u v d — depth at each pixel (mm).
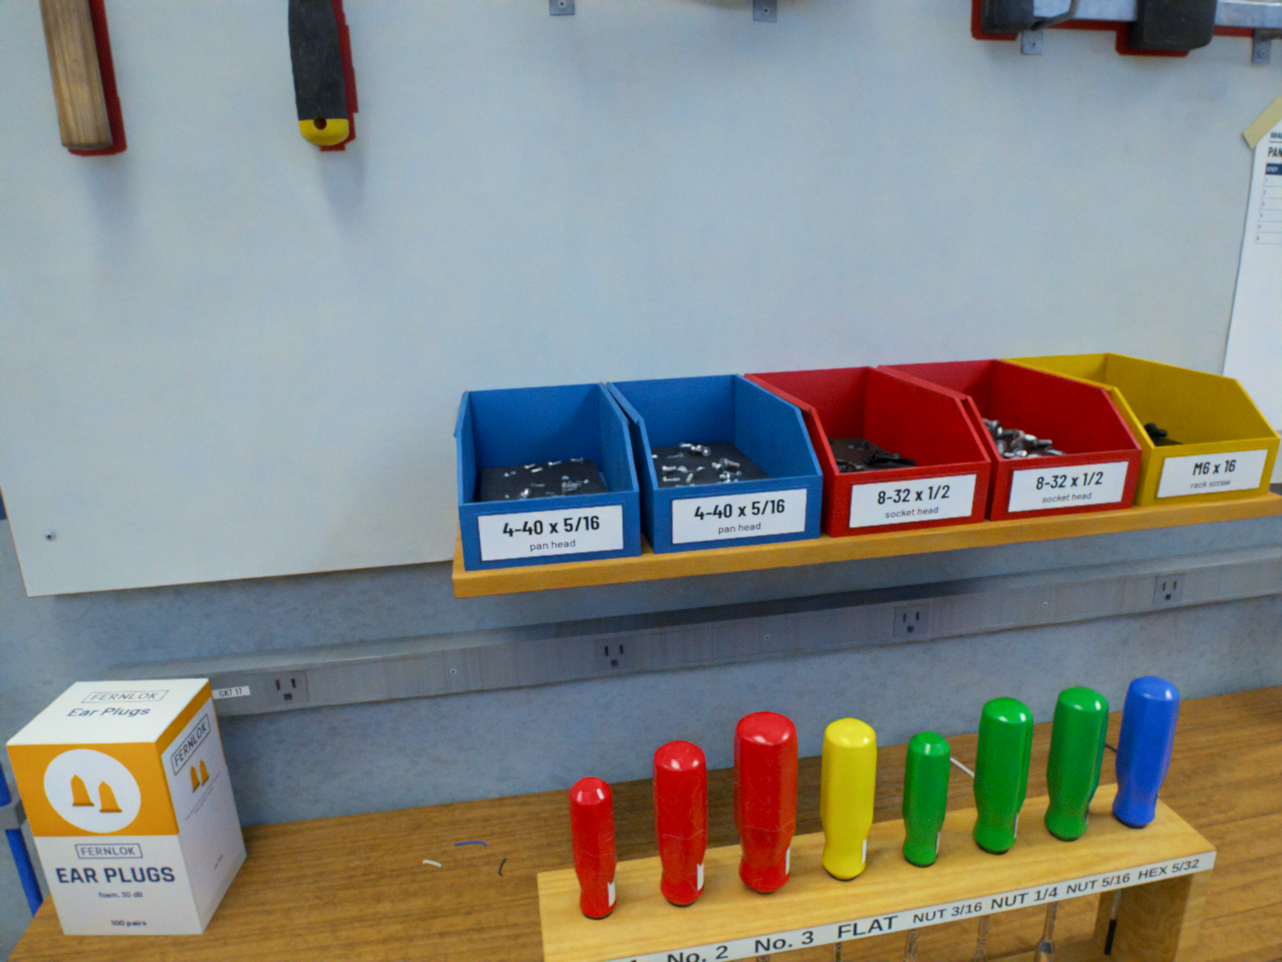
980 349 745
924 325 731
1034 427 688
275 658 736
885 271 713
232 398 655
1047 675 899
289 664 725
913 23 662
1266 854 685
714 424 715
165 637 735
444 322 666
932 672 874
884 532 561
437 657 744
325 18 569
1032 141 703
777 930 458
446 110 626
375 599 757
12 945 790
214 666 724
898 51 666
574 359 691
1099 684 914
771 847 466
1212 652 930
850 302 715
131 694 663
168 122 597
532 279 668
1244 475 594
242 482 673
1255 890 648
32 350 622
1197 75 710
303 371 659
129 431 649
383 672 740
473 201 646
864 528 557
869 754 465
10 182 590
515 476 659
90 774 606
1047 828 524
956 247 717
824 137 675
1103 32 688
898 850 513
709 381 704
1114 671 913
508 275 665
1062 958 586
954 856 505
